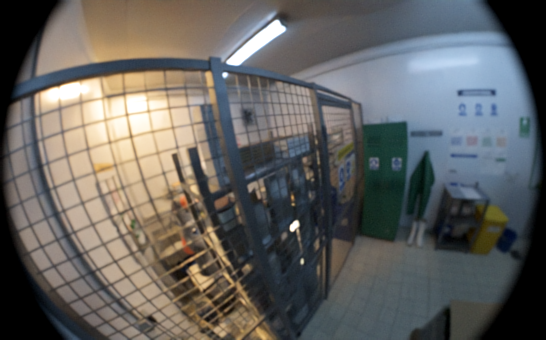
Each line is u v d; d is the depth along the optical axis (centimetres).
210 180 50.3
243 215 44.9
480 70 57.6
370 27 102.0
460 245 95.7
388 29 99.0
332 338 83.0
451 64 84.9
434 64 101.6
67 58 24.3
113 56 67.2
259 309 56.8
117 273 41.8
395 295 100.3
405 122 127.5
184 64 28.8
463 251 92.9
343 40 134.4
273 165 61.6
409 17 70.3
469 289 50.4
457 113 100.6
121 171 134.2
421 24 73.5
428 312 63.0
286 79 58.5
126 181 139.9
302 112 270.5
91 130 63.8
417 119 143.5
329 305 119.5
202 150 47.4
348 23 100.5
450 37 69.5
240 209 45.0
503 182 61.0
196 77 175.0
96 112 76.2
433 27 70.0
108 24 38.5
